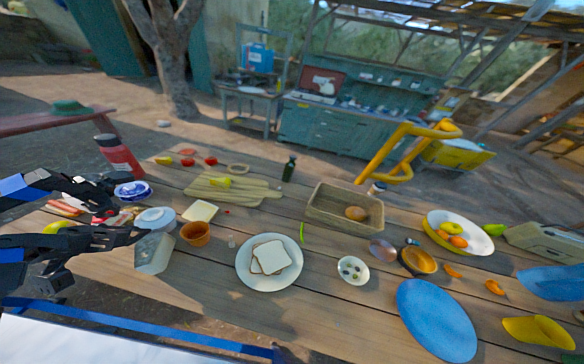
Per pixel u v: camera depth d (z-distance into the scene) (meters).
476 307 0.557
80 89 3.294
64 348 0.392
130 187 0.657
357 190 0.968
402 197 0.980
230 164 0.960
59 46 4.508
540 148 4.366
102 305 0.903
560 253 0.731
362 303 0.516
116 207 0.471
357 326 0.469
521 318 0.500
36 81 3.280
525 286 0.639
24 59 4.286
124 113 2.758
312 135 2.512
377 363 0.417
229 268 0.537
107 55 3.984
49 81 3.382
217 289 0.488
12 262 0.243
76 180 0.400
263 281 0.516
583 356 0.455
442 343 0.464
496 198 2.411
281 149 2.595
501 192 2.574
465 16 2.834
